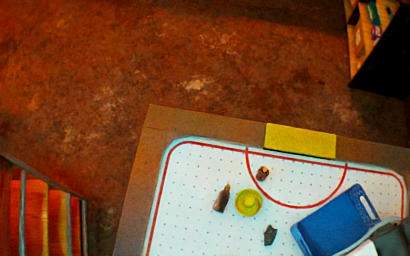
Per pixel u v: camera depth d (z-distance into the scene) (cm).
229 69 217.3
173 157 111.6
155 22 234.0
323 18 238.6
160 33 229.7
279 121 202.5
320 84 213.8
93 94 209.4
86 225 175.0
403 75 184.5
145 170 107.4
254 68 217.9
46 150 193.1
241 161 111.2
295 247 99.4
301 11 240.7
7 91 211.1
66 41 228.4
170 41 226.6
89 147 194.5
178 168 110.1
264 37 228.8
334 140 111.7
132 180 105.9
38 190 135.5
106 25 233.7
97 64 219.1
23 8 246.5
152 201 104.5
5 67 220.1
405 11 135.7
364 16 196.6
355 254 50.9
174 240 100.3
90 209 179.0
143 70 216.8
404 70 179.5
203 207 104.9
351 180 108.3
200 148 113.0
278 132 112.8
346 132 199.9
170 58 220.7
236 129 113.5
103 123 201.1
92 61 220.2
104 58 221.1
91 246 170.1
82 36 229.9
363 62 186.2
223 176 109.1
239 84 212.8
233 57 221.3
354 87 212.2
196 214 103.9
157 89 210.9
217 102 207.4
